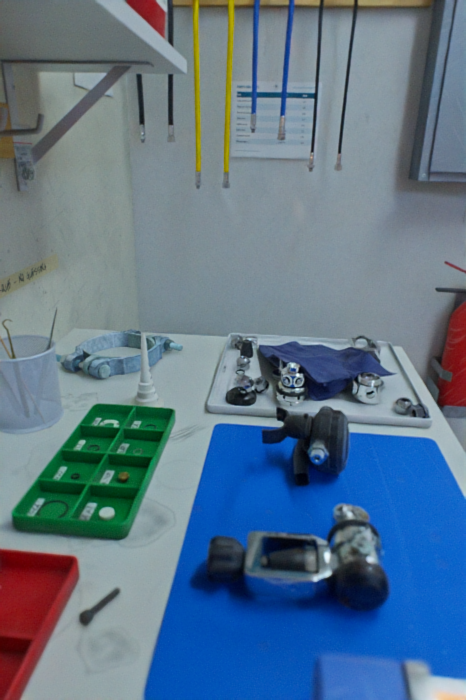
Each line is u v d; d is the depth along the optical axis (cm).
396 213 126.3
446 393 132.3
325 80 116.8
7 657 33.8
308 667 33.8
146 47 57.3
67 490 49.8
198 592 39.3
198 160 119.8
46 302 85.8
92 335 94.0
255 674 33.3
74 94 92.1
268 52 115.8
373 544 39.4
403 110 117.6
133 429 59.2
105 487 49.2
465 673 33.7
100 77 103.3
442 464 56.7
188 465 55.8
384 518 48.0
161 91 121.0
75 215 95.7
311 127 120.5
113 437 59.9
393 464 56.4
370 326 138.1
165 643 35.2
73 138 92.7
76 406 67.9
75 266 97.1
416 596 39.5
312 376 70.3
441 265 130.1
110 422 63.3
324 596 39.3
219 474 53.9
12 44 57.6
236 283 137.1
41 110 80.1
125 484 51.7
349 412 67.4
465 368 127.4
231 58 111.2
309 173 124.7
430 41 110.3
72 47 58.4
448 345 129.6
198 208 130.6
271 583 37.5
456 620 37.6
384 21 111.4
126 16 47.3
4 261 71.9
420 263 130.4
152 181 129.1
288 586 37.4
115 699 31.8
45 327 85.9
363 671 20.8
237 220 130.7
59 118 86.6
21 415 60.3
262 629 36.4
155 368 80.4
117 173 118.3
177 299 140.5
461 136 109.3
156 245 135.3
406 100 116.7
